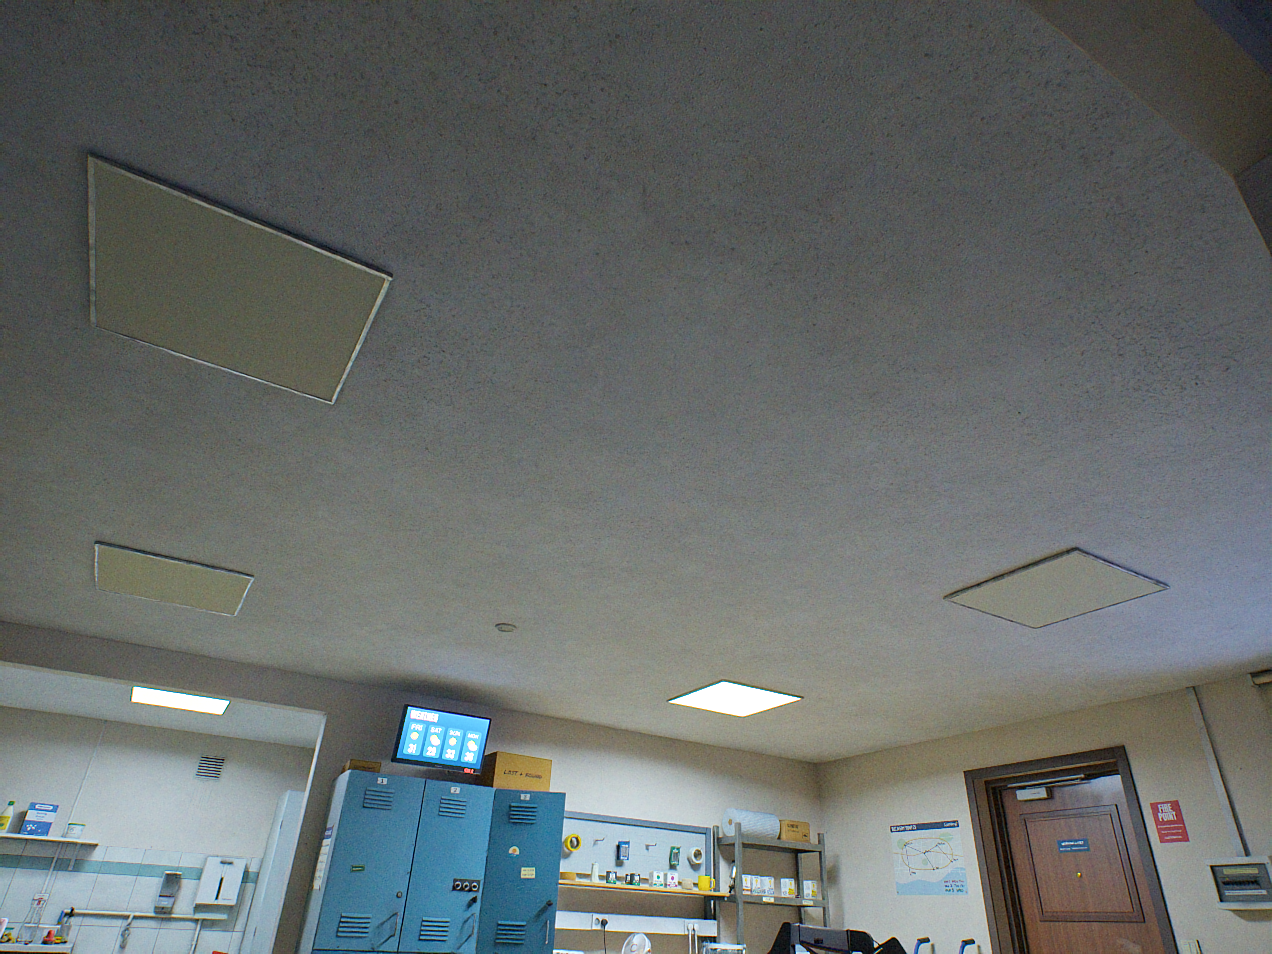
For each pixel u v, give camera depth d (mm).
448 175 1560
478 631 3950
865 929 5619
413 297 1868
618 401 2198
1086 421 2191
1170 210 1563
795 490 2590
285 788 6577
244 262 1772
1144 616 3419
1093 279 1731
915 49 1304
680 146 1482
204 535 3085
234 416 2342
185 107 1451
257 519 2942
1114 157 1465
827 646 3932
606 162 1519
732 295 1819
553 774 5300
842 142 1461
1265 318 1813
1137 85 1133
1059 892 4730
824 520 2765
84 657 4229
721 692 4695
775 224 1634
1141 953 4276
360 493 2731
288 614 3845
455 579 3371
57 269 1835
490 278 1803
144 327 1983
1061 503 2594
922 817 5479
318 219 1672
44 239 1754
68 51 1367
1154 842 4202
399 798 4315
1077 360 1968
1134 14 1048
